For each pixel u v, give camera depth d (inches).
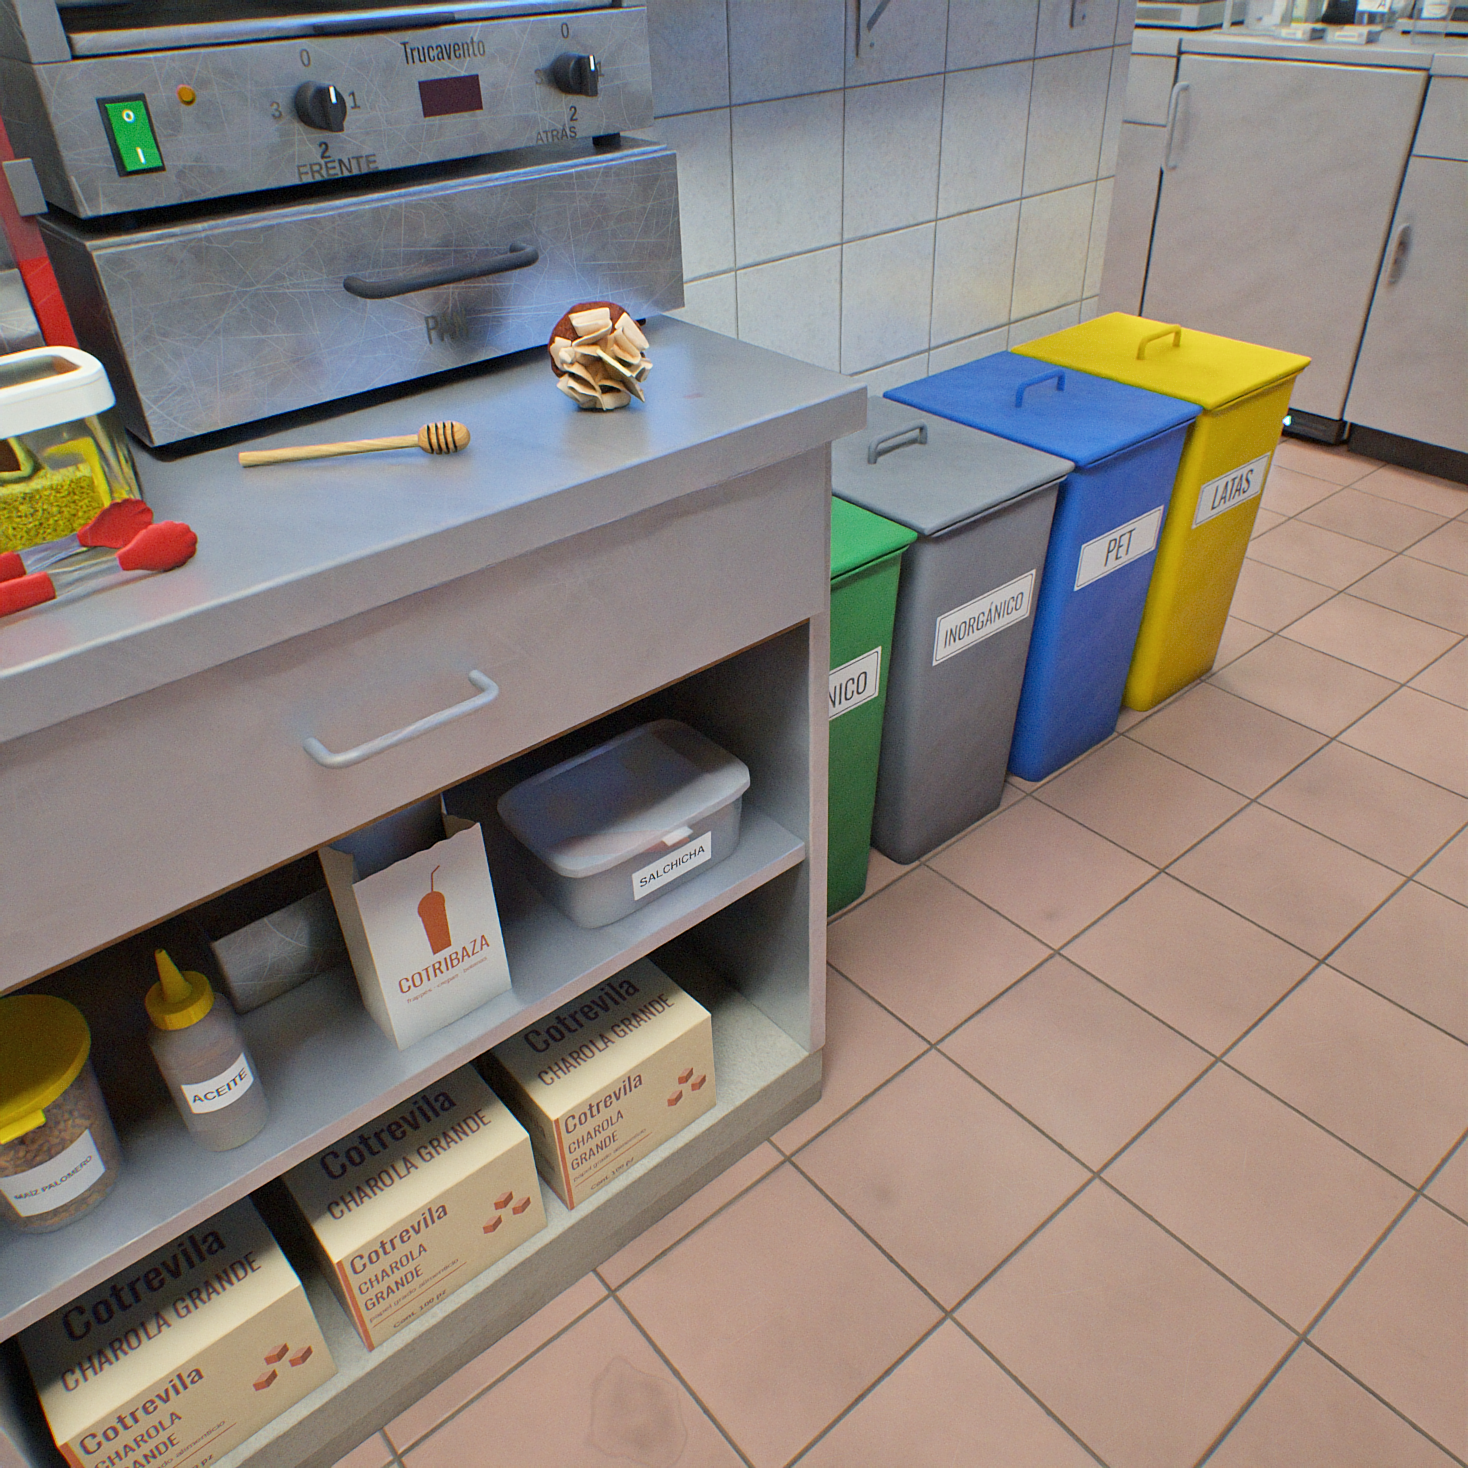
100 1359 38.90
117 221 31.78
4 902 27.20
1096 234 83.30
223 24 31.03
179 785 28.77
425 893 38.08
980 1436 45.45
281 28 31.92
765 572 38.90
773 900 52.56
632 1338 48.94
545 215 37.83
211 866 30.25
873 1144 56.15
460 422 35.83
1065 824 74.74
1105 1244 51.68
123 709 27.12
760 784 49.61
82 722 26.65
